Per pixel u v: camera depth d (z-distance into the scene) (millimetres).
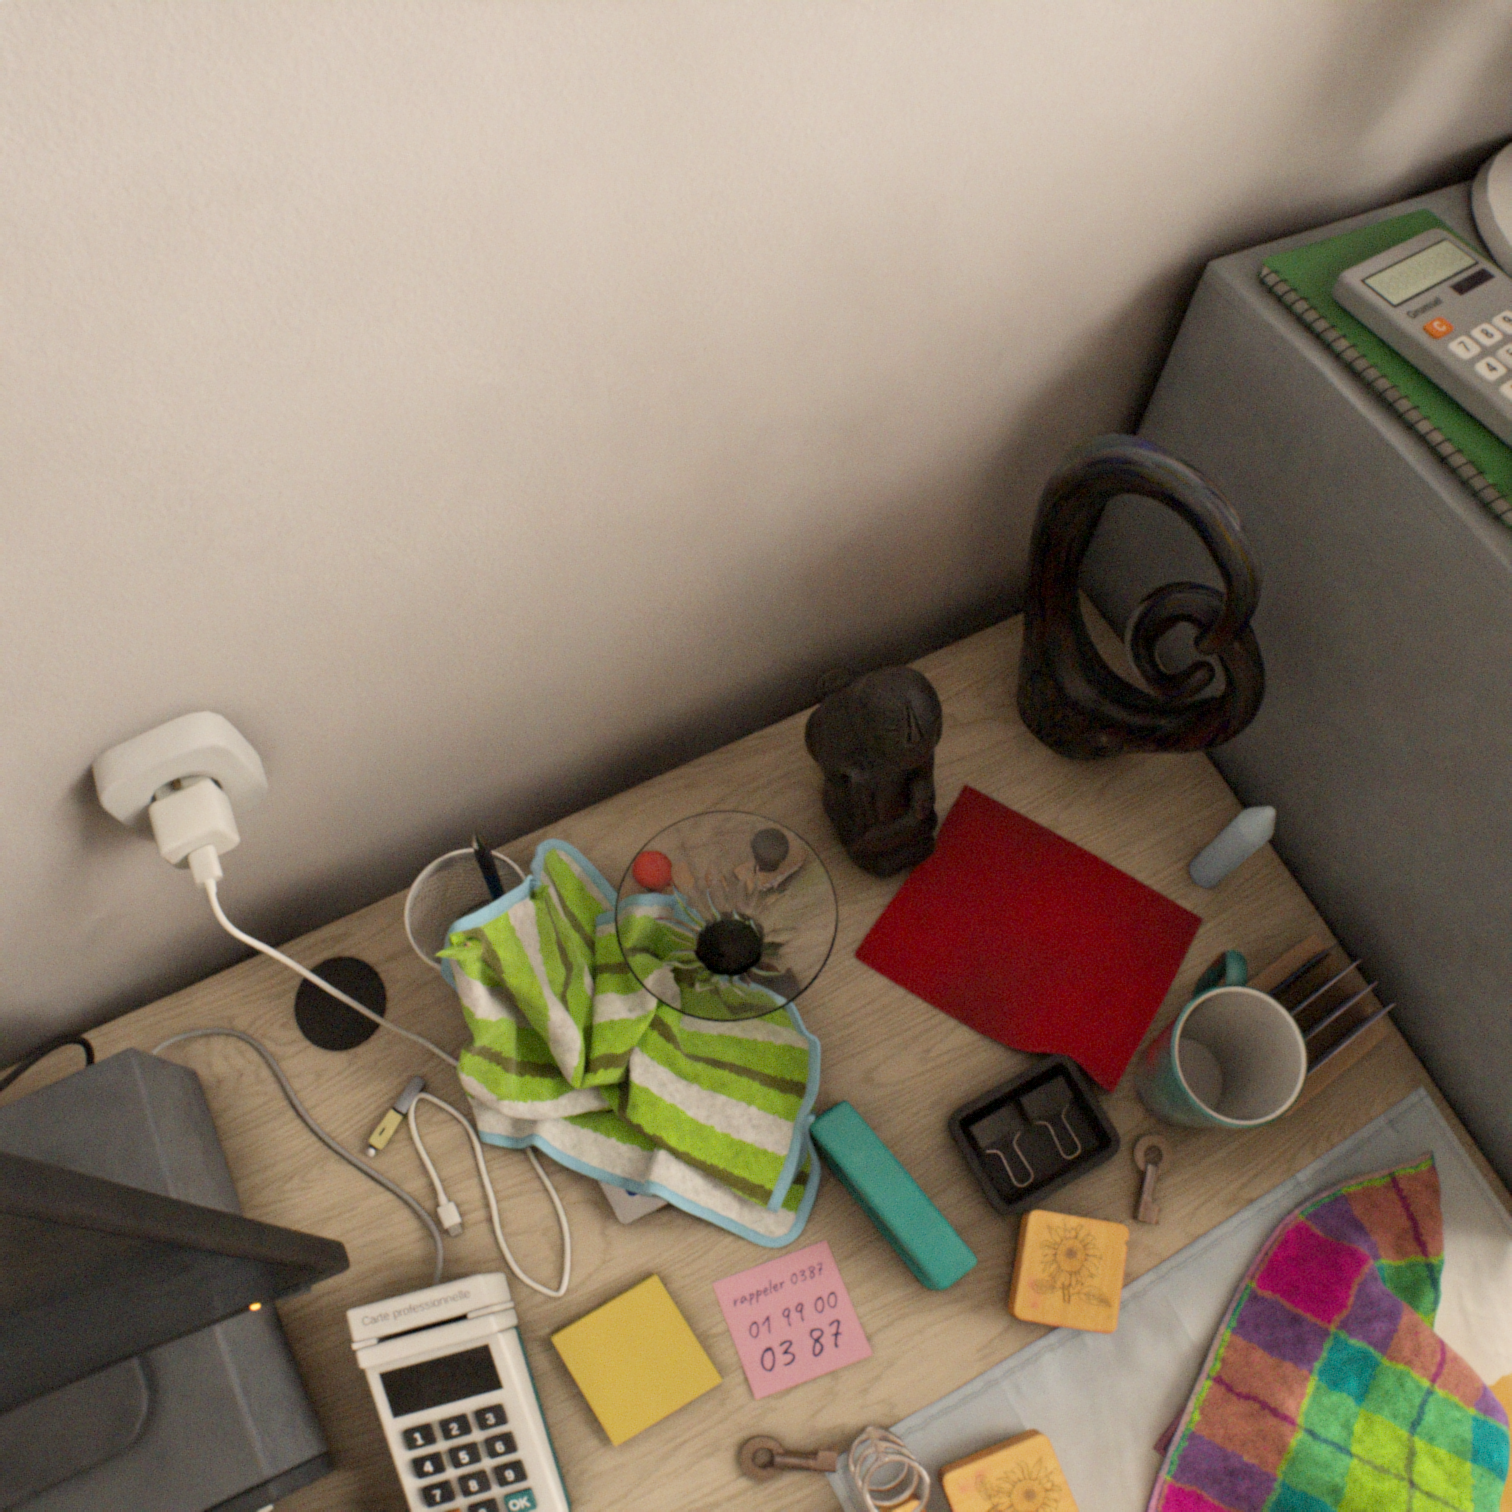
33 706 457
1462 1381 543
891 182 445
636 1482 562
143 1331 402
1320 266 550
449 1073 677
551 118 348
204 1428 496
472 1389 545
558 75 335
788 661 789
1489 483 477
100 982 699
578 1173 648
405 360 409
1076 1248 598
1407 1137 643
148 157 291
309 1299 608
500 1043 612
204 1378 507
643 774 834
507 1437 536
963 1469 541
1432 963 629
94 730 492
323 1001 696
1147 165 504
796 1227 629
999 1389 583
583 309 430
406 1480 529
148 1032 686
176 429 380
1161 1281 609
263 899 714
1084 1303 583
